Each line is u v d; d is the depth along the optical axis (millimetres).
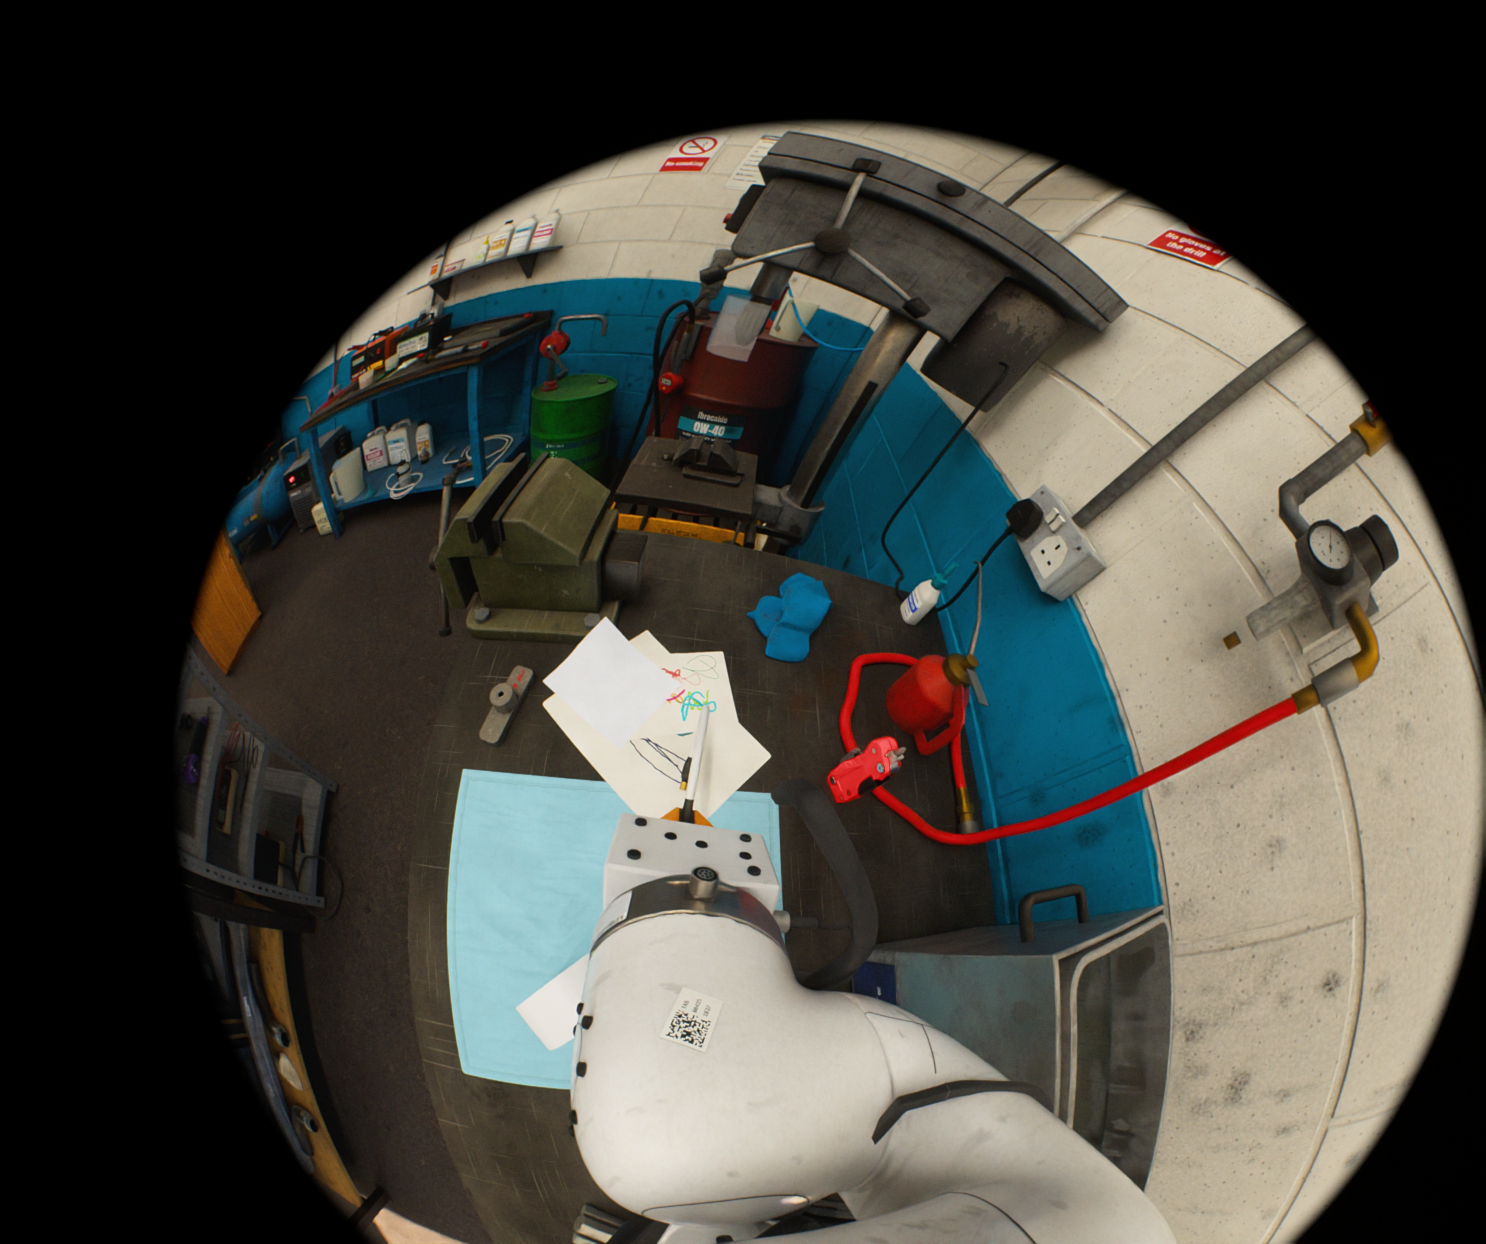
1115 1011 266
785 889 401
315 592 635
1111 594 385
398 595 926
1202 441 211
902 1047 100
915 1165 74
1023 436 475
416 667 937
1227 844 257
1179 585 298
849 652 541
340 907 581
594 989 92
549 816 324
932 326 320
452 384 678
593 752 361
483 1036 225
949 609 683
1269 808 218
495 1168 162
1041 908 466
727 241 531
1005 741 553
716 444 567
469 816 286
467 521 205
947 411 653
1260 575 205
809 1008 104
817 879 418
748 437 1222
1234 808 254
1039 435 444
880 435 946
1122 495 342
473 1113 183
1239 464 180
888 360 403
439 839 264
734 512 610
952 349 369
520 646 354
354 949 571
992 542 573
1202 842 283
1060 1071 162
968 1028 229
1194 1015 247
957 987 246
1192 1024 245
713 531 1561
